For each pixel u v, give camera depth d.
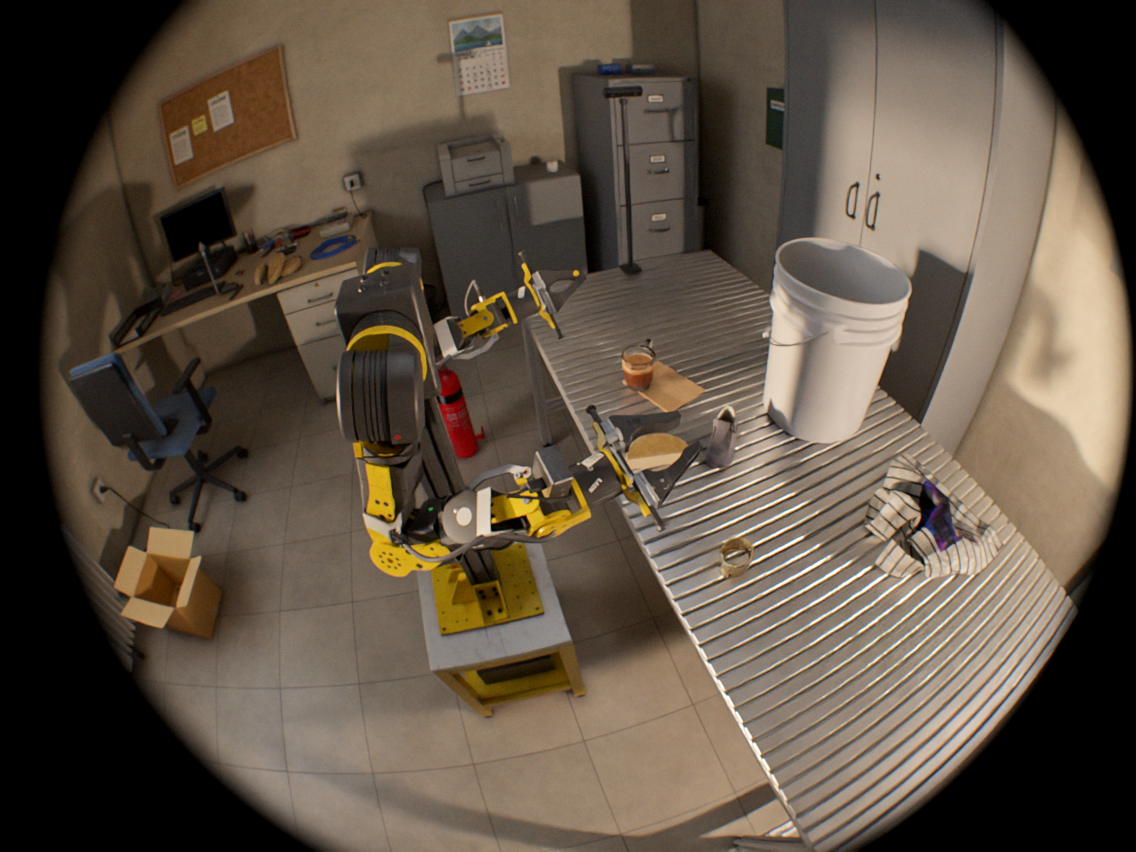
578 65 2.479
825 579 0.769
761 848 0.611
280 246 2.284
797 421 1.017
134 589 1.144
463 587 0.980
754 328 1.398
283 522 1.770
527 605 1.011
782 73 1.970
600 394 1.221
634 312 1.505
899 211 1.159
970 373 1.226
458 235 2.464
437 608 1.006
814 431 1.004
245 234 2.304
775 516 0.887
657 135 2.256
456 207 2.375
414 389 0.482
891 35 0.905
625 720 1.156
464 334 0.881
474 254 2.552
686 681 1.239
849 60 1.106
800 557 0.813
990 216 0.854
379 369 0.481
